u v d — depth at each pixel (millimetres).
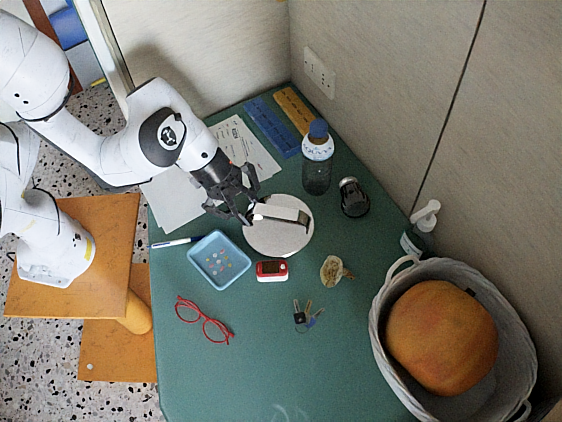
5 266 1707
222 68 1026
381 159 936
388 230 931
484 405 720
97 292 1013
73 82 619
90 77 2183
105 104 2138
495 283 745
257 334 836
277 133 1045
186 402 776
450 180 740
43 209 861
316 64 974
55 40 1897
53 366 1489
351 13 762
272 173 1017
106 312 987
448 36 574
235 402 773
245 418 757
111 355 1495
